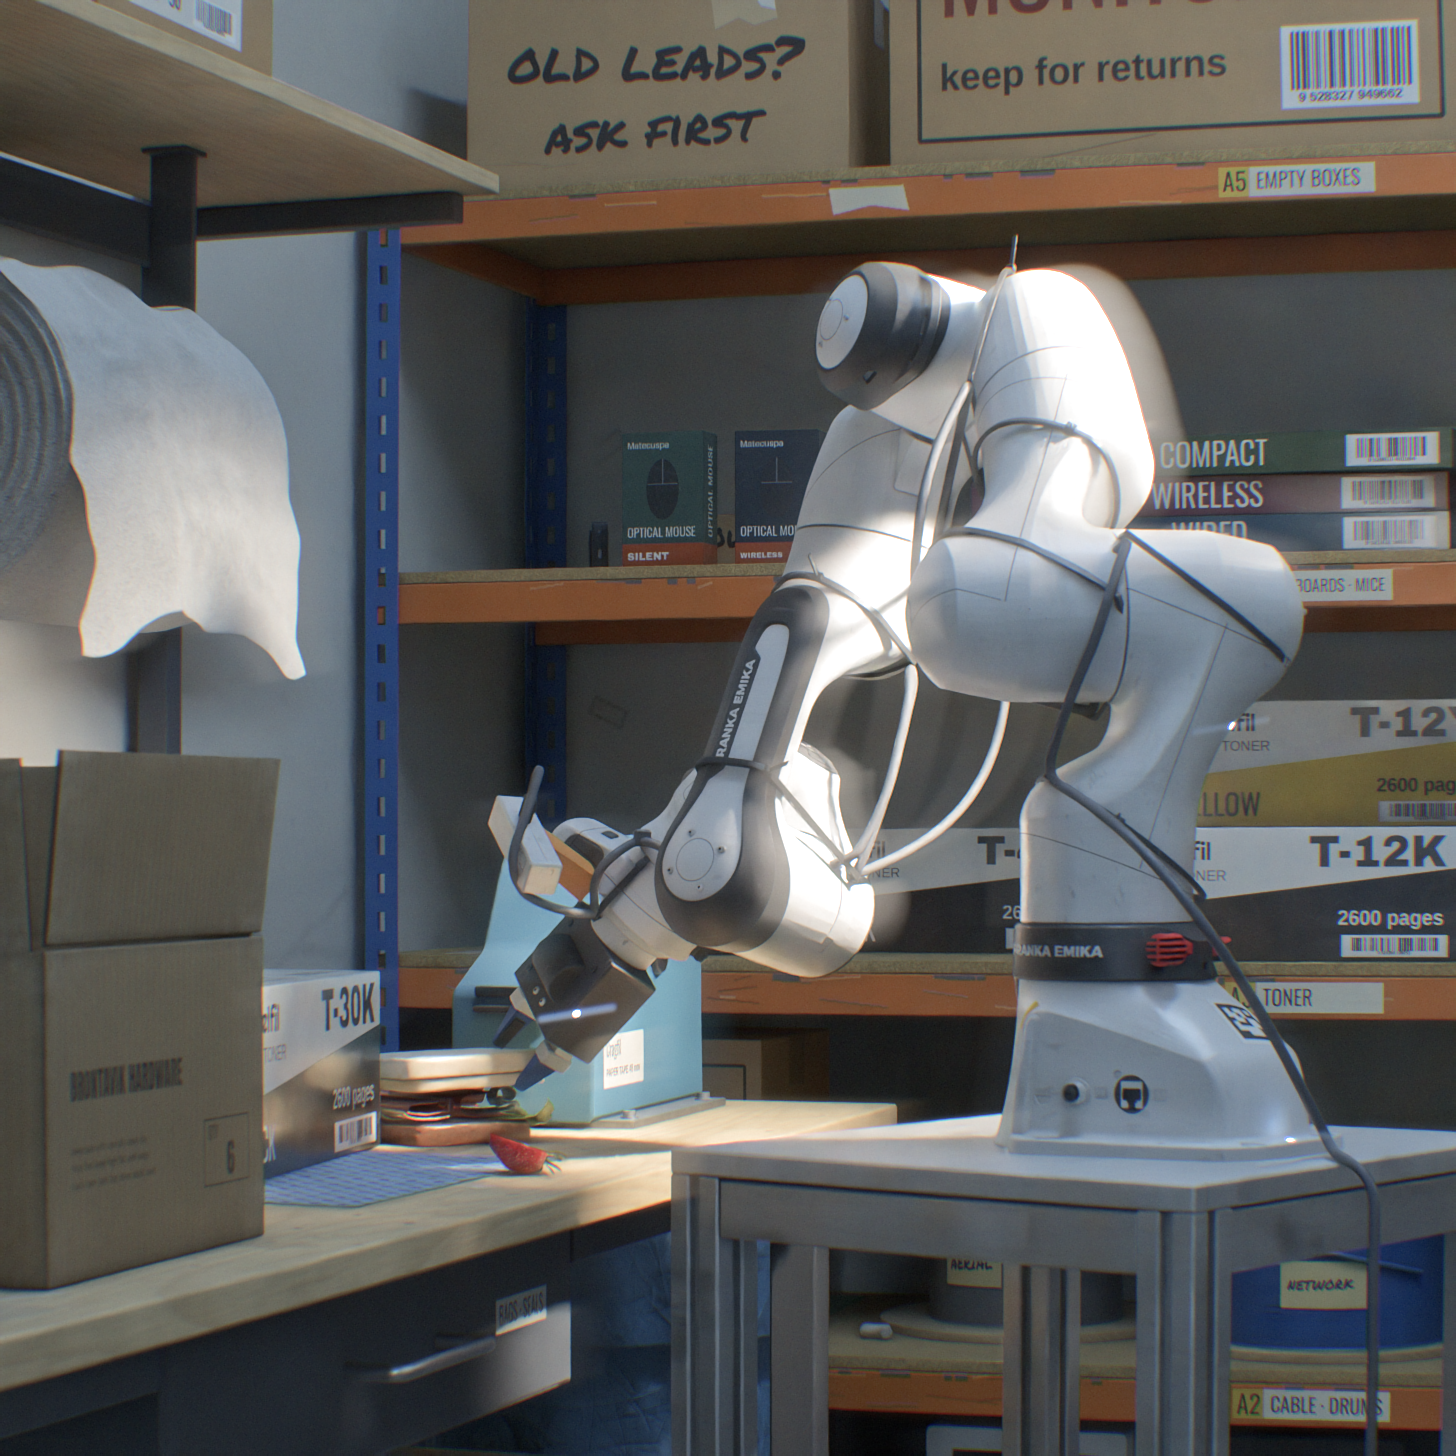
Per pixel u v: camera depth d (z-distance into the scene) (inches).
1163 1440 82.81
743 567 142.89
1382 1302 137.93
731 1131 110.81
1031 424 95.45
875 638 103.20
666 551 145.61
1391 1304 138.03
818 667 101.86
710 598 143.14
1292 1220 85.36
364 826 147.23
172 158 117.53
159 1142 77.05
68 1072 73.00
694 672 163.71
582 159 148.33
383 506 151.34
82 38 100.24
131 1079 75.83
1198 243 156.03
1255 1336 139.13
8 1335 65.66
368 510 147.56
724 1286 91.52
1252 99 139.49
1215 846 138.10
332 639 146.43
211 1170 79.57
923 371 101.09
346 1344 84.86
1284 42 139.14
